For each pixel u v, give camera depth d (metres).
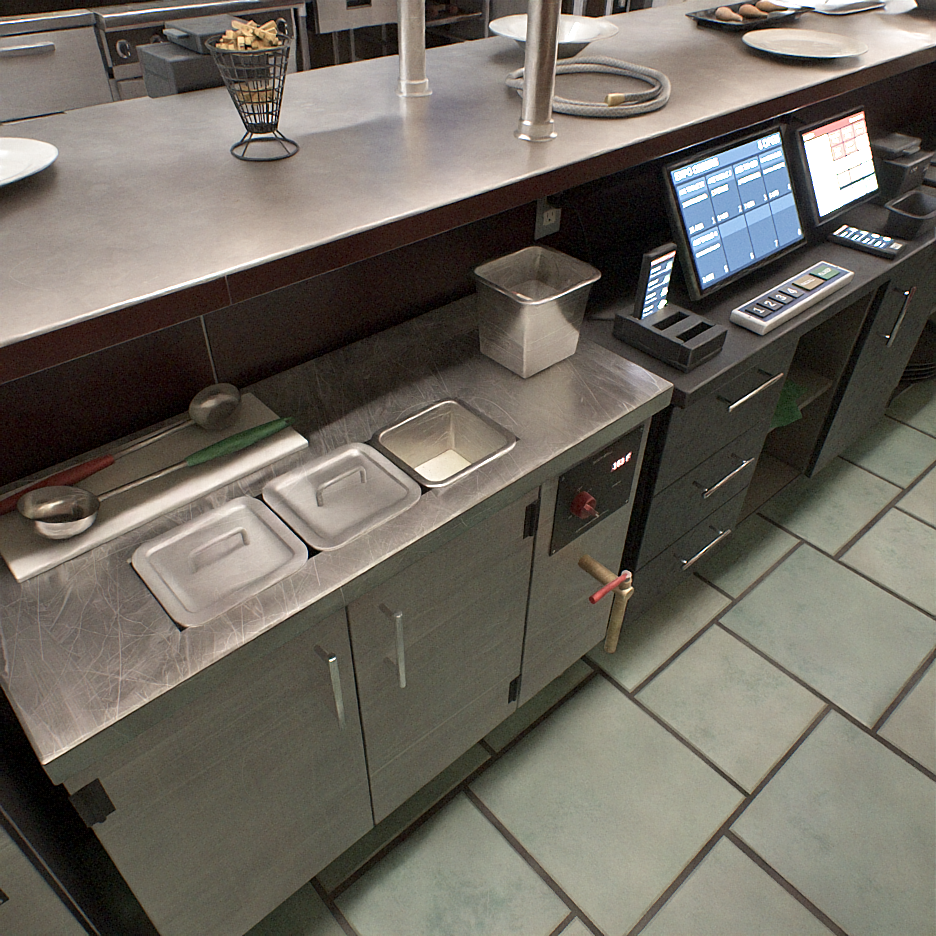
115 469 1.052
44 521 0.958
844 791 1.608
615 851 1.506
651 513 1.529
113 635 0.854
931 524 2.228
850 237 1.759
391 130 1.274
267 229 0.965
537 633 1.443
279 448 1.093
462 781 1.613
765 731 1.710
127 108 1.340
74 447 1.100
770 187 1.585
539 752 1.662
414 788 1.415
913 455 2.466
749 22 1.946
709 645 1.885
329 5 3.712
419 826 1.540
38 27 2.956
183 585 0.908
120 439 1.118
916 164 1.895
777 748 1.679
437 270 1.410
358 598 0.996
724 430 1.572
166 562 0.935
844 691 1.793
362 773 1.246
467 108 1.377
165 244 0.926
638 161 1.288
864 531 2.203
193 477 1.042
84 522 0.929
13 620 0.867
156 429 1.138
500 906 1.427
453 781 1.609
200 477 1.043
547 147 1.222
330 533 0.977
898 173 1.889
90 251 0.908
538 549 1.273
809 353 2.030
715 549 1.935
